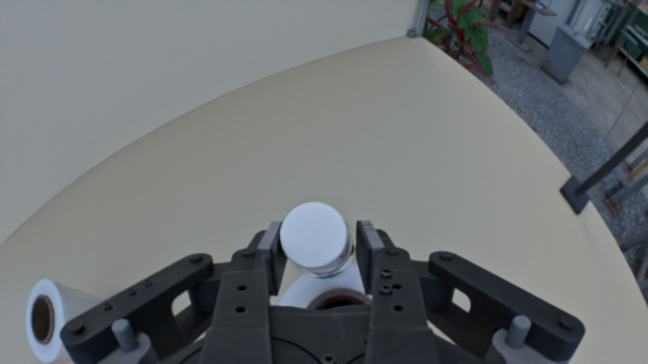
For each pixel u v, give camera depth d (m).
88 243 0.345
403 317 0.050
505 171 0.388
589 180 0.312
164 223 0.362
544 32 1.855
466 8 0.919
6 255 0.322
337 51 0.543
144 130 0.447
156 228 0.358
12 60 0.169
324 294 0.186
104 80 0.320
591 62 1.959
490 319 0.061
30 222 0.366
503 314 0.057
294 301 0.188
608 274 0.285
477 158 0.401
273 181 0.390
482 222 0.348
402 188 0.378
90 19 0.229
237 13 0.369
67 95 0.288
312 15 0.440
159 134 0.452
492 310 0.061
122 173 0.412
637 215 1.039
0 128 0.213
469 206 0.360
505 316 0.056
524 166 0.392
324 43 0.509
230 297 0.057
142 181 0.401
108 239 0.349
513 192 0.369
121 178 0.407
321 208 0.114
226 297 0.057
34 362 0.222
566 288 0.288
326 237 0.110
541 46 1.953
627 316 0.240
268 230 0.117
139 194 0.389
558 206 0.352
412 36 0.576
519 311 0.053
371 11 0.487
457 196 0.369
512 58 1.775
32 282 0.300
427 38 1.069
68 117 0.316
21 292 0.286
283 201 0.374
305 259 0.108
